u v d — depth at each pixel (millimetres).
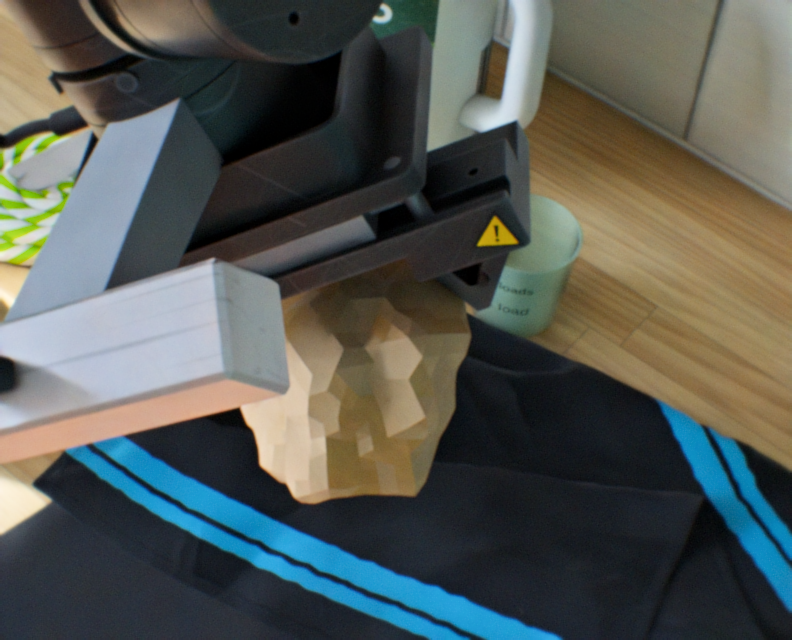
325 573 780
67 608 758
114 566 776
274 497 806
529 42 866
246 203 396
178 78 377
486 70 942
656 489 829
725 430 860
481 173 397
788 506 825
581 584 779
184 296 310
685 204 977
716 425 862
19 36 1049
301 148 383
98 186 364
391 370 418
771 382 885
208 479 810
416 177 384
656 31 973
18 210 904
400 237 395
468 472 815
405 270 443
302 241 401
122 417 324
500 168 395
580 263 938
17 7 370
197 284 310
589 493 814
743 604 781
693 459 832
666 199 979
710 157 1002
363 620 764
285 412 433
